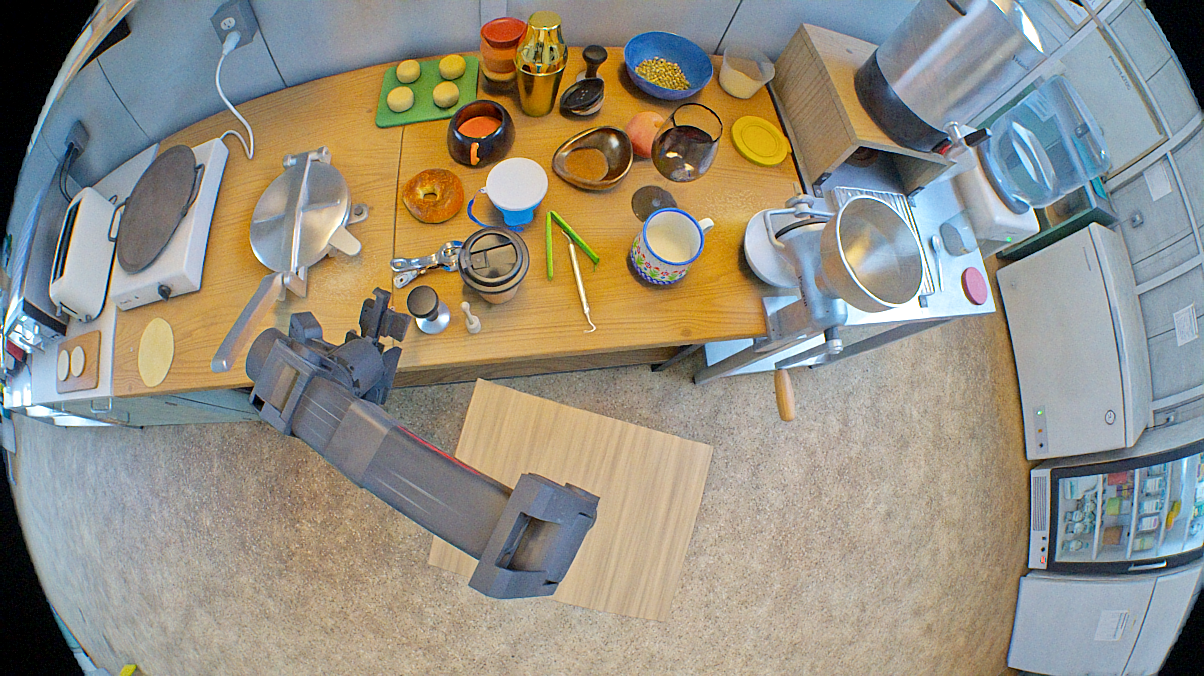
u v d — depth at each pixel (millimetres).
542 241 726
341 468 294
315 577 1264
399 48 732
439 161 723
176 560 1099
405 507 290
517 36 637
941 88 545
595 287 726
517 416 735
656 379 1629
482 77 772
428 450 304
